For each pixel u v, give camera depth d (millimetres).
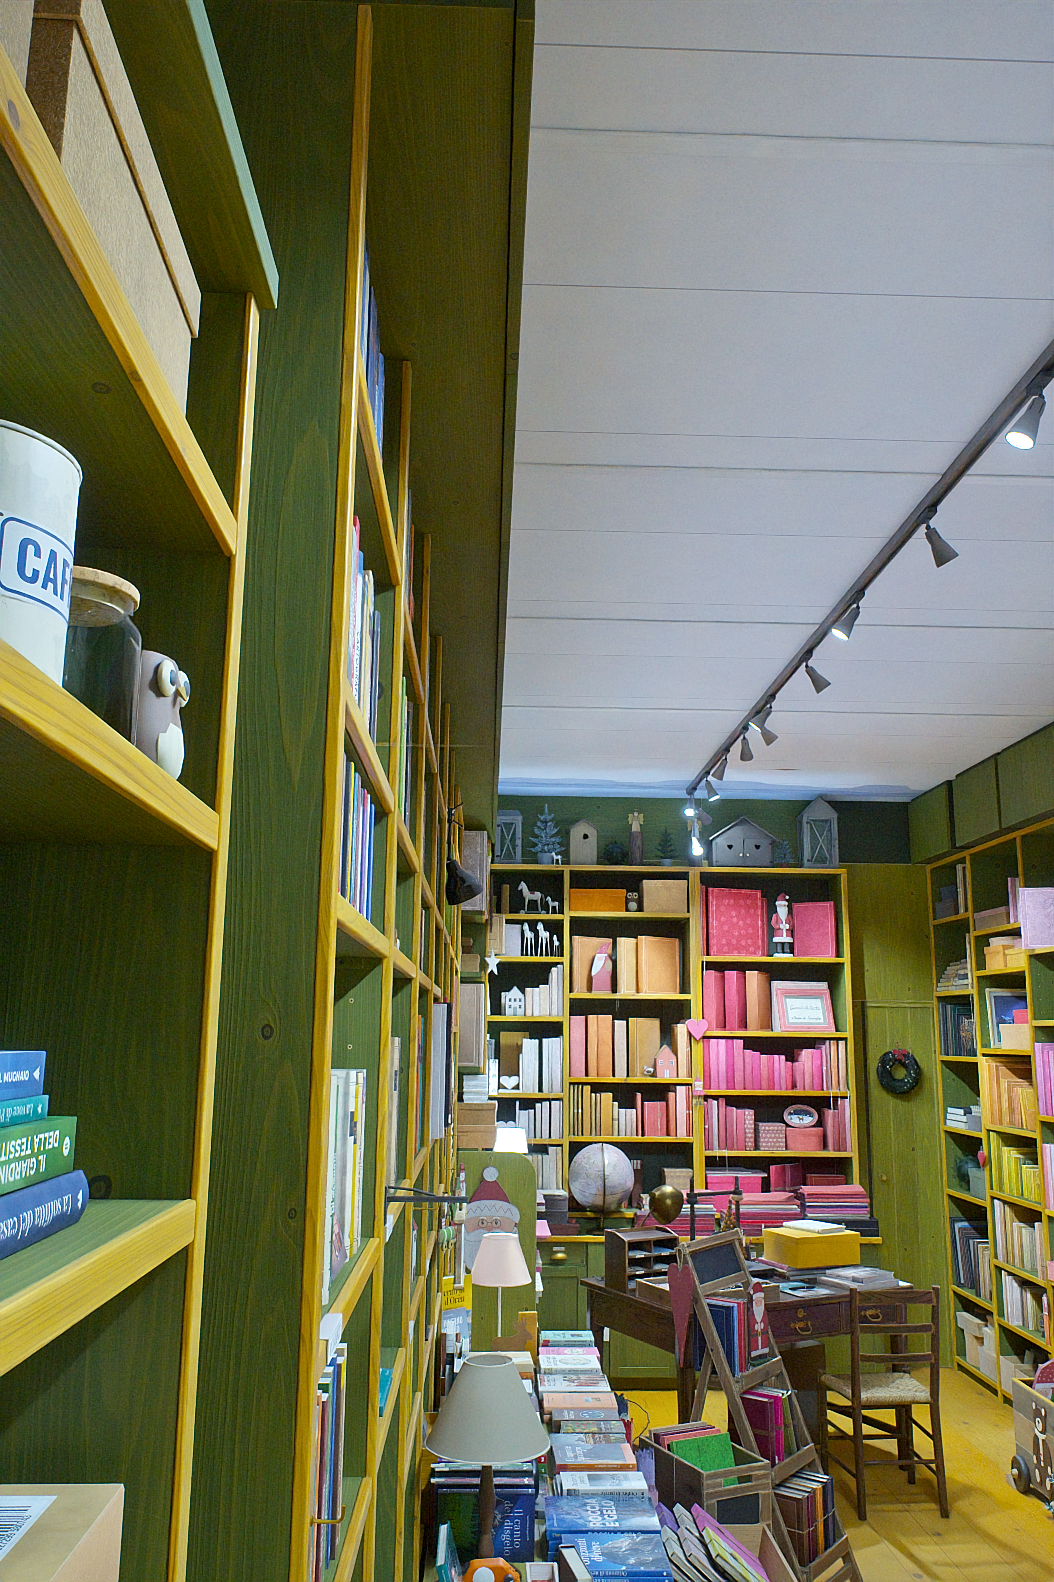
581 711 5626
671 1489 3838
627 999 7346
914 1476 5228
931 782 7110
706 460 3156
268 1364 994
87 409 692
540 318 2537
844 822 7653
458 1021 5946
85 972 833
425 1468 3167
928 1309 7120
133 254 707
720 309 2499
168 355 795
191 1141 814
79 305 593
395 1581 2183
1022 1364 6265
